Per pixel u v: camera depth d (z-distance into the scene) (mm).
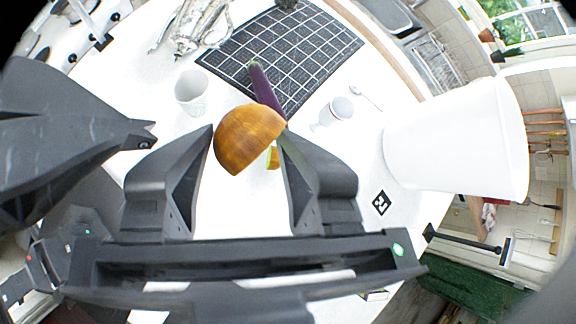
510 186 235
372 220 561
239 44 354
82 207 263
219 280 87
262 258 65
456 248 1051
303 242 72
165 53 296
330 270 102
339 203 83
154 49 271
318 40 414
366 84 487
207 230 419
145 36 254
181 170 74
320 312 555
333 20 411
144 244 56
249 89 391
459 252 1052
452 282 1362
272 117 112
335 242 75
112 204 301
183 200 95
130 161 330
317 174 78
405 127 425
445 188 415
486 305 1077
